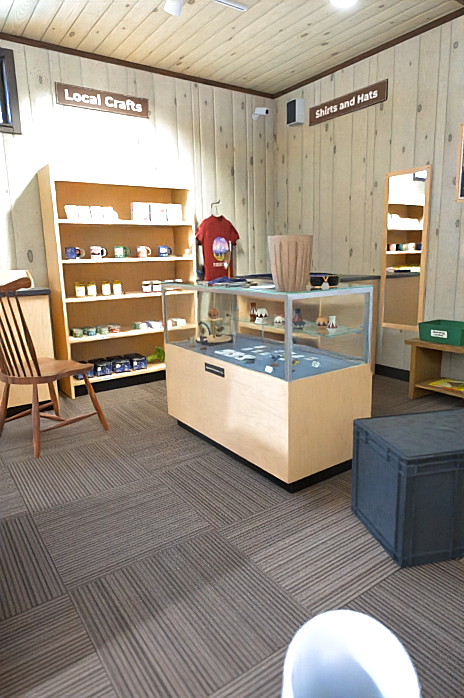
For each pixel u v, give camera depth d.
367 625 0.846
